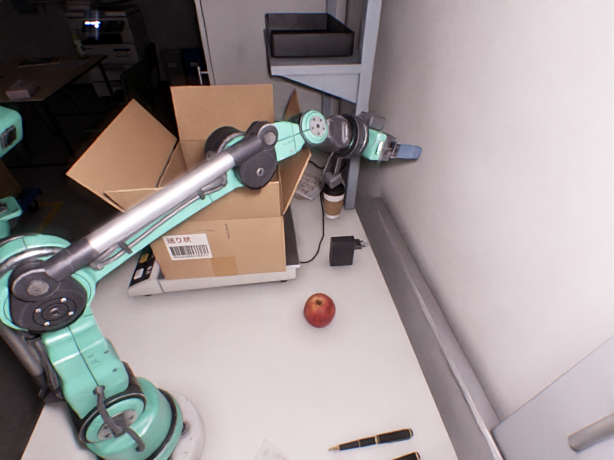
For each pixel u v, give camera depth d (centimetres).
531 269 39.8
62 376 28.8
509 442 42.2
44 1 343.1
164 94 407.7
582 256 32.9
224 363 61.1
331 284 76.2
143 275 70.9
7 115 40.8
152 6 375.3
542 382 39.4
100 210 224.1
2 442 117.2
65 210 223.5
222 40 109.9
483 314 50.0
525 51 37.7
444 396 64.7
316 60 72.1
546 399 35.5
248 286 75.4
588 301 32.6
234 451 50.3
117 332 65.7
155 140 72.3
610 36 28.3
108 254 25.0
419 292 64.6
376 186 95.2
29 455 49.2
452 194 55.8
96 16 319.5
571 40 31.9
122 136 63.4
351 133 39.7
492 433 45.7
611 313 30.4
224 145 30.5
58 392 30.7
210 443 51.1
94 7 321.5
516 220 41.6
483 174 47.2
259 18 107.2
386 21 77.1
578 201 32.8
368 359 62.2
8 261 22.6
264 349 63.4
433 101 59.2
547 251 37.2
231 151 25.8
